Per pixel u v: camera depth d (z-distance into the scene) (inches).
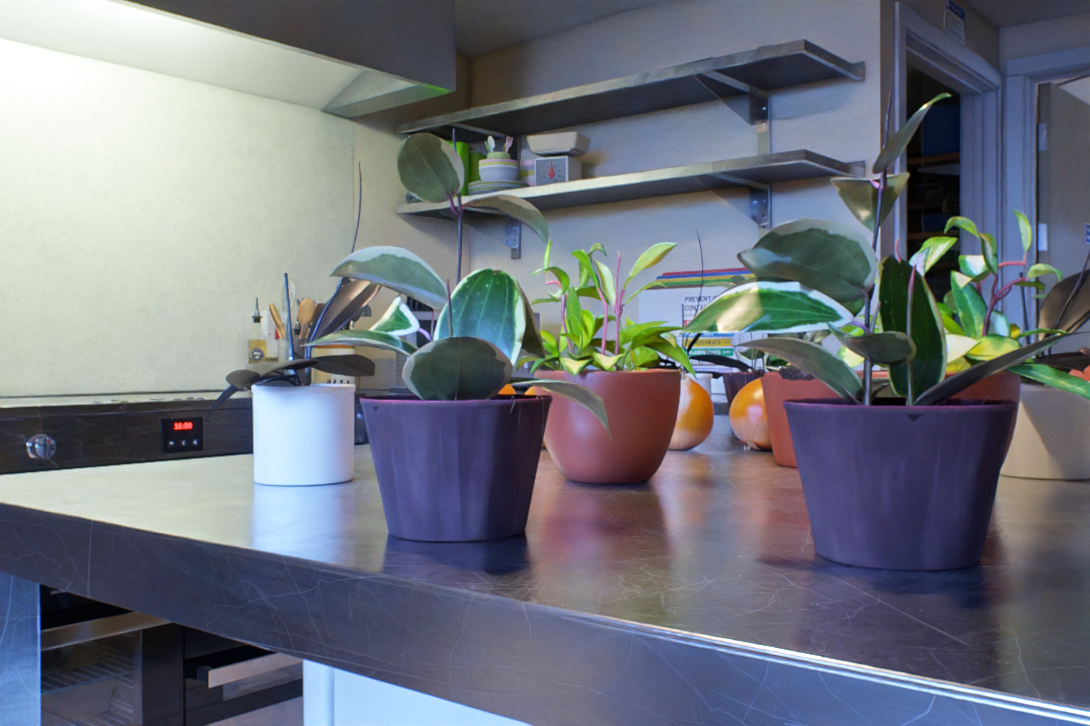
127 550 26.98
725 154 131.22
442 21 126.82
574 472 35.39
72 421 87.72
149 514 28.93
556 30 147.47
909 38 126.90
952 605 18.01
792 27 125.31
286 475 35.22
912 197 212.56
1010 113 151.07
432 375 24.14
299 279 134.62
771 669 15.39
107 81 114.80
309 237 135.82
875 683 14.39
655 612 17.59
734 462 42.65
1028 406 36.54
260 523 27.27
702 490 33.71
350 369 39.60
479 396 25.18
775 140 126.85
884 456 20.56
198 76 122.20
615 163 141.96
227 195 126.43
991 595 18.75
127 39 112.23
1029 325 151.41
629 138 140.46
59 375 110.80
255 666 98.94
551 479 36.91
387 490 24.93
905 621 16.93
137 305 117.55
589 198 138.17
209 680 95.19
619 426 34.31
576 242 146.31
